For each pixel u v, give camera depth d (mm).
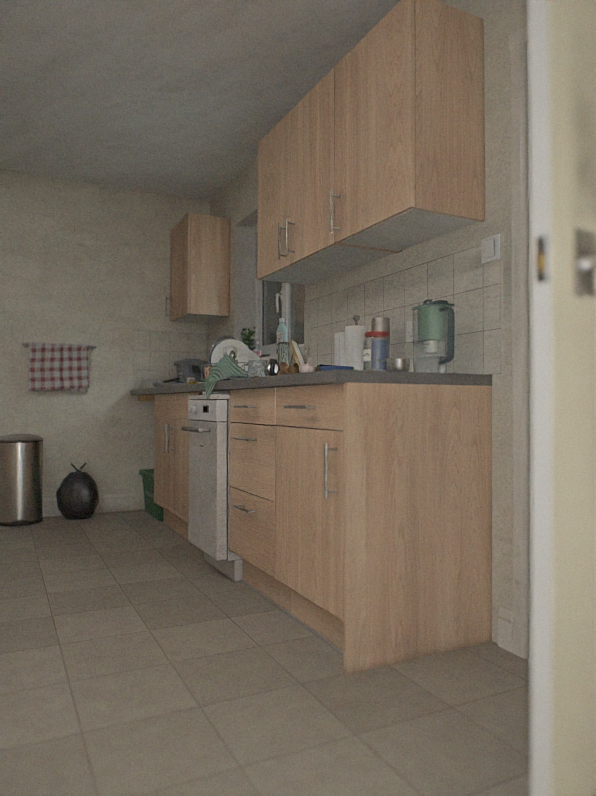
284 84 3073
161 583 2690
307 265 2784
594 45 923
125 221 4565
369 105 2175
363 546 1815
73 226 4397
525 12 1935
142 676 1767
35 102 3255
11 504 3912
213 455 2726
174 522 3779
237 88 3114
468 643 1994
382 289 2645
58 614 2284
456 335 2213
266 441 2332
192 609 2351
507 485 1991
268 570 2302
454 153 2032
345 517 1797
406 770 1313
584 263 890
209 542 2766
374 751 1386
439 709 1580
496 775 1294
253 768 1320
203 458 2858
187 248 4277
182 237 4398
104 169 4199
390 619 1856
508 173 1999
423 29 1981
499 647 1986
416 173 1959
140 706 1590
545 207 893
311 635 2090
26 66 2902
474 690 1685
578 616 892
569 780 881
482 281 2096
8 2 2431
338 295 2988
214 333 4704
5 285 4191
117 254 4536
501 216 2026
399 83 2011
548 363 886
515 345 1945
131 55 2814
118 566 2967
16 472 3922
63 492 4107
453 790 1244
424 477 1921
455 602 1971
